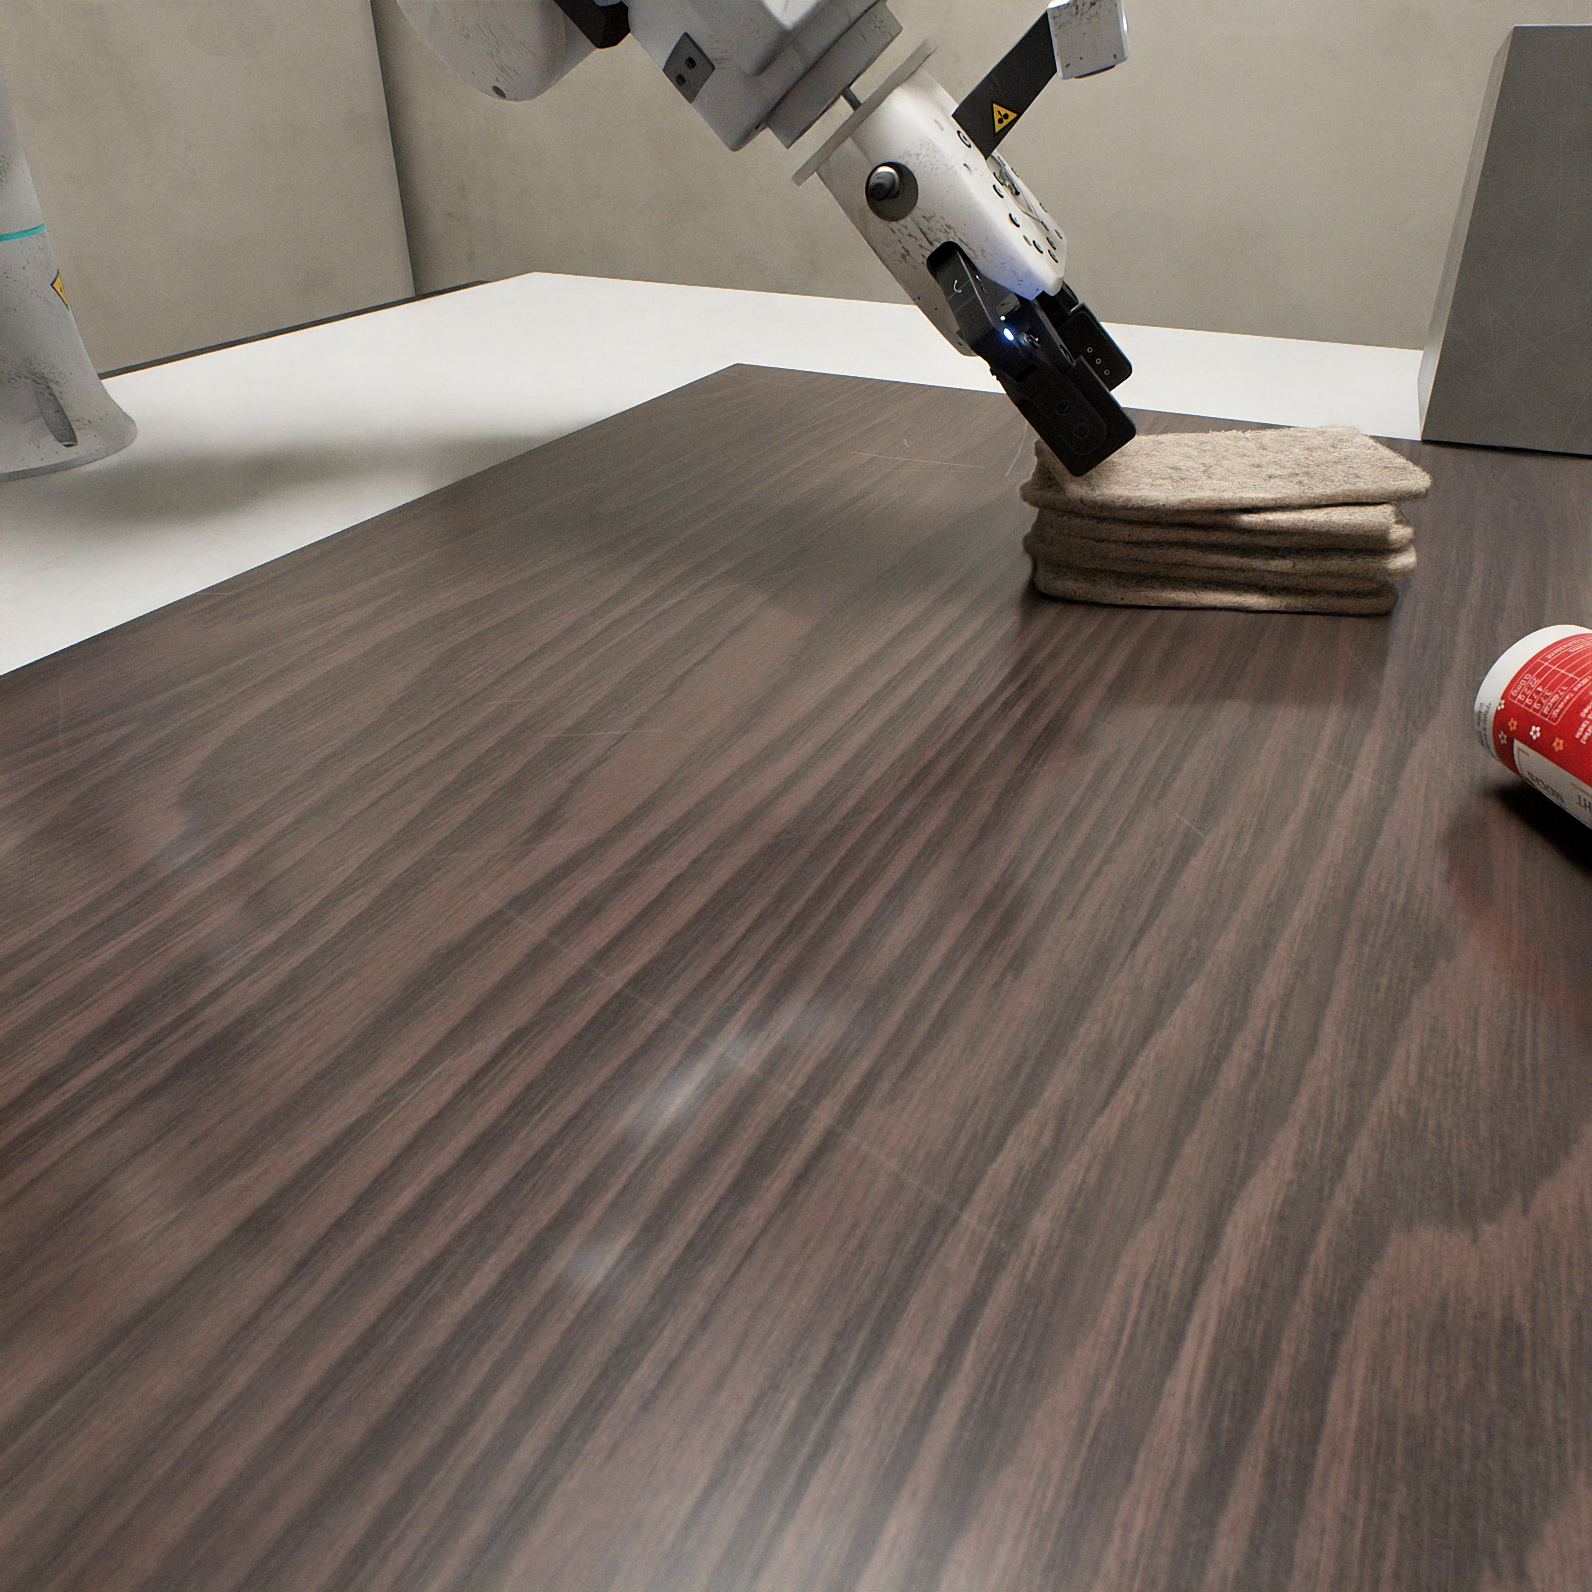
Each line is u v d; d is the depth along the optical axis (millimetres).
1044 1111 298
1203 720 464
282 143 1472
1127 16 1200
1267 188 1214
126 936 356
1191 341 1017
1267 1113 297
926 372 929
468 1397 236
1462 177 1140
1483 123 772
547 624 540
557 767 436
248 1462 226
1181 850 391
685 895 372
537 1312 252
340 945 352
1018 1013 327
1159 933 356
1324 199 1196
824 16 460
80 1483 223
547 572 591
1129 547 548
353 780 429
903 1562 211
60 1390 238
